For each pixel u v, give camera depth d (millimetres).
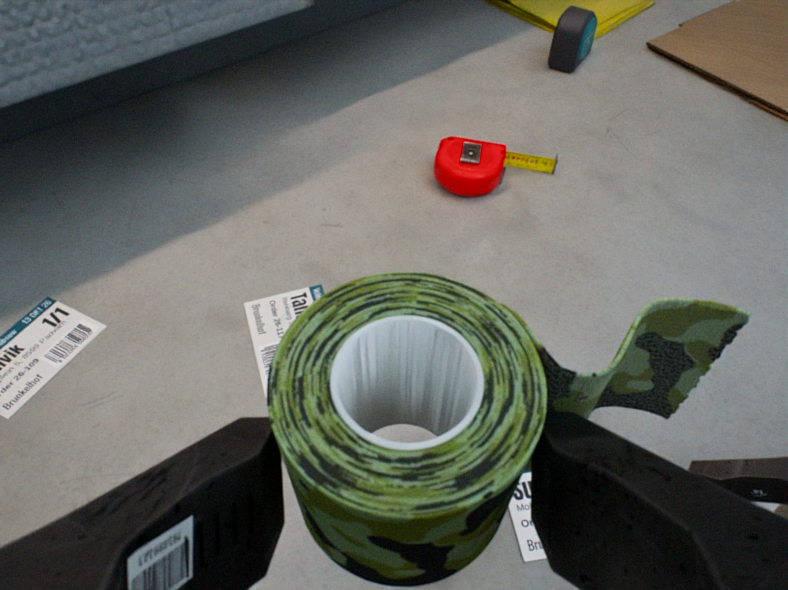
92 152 678
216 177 651
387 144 691
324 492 107
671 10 913
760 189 643
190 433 455
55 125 711
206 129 708
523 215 615
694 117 730
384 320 130
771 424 463
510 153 649
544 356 126
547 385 130
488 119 724
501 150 637
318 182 647
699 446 451
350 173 657
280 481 134
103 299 540
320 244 586
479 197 632
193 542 103
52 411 467
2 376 485
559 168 665
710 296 546
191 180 647
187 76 776
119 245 583
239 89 764
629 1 903
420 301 133
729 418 466
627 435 456
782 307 538
